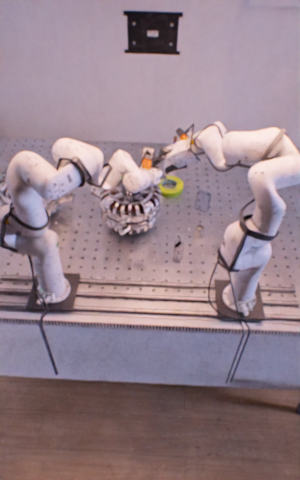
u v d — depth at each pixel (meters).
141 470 1.993
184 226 1.871
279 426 2.144
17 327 2.268
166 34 2.389
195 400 2.233
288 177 1.144
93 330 2.262
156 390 2.269
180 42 2.420
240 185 2.079
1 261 1.713
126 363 2.129
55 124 2.861
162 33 2.386
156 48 2.450
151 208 1.695
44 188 1.100
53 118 2.828
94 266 1.702
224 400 2.235
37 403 2.210
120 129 2.865
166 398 2.239
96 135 2.910
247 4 2.257
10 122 2.868
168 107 2.726
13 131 2.920
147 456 2.036
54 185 1.108
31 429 2.117
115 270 1.688
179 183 2.036
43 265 1.400
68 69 2.571
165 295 1.580
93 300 1.584
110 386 2.281
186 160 1.601
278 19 2.305
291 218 1.916
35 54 2.513
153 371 2.101
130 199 1.697
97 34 2.410
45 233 1.352
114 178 1.415
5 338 2.220
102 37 2.421
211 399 2.238
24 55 2.521
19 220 1.238
